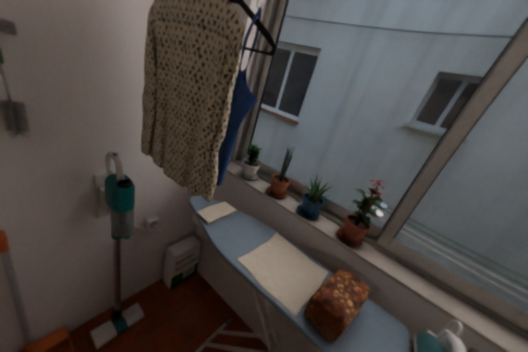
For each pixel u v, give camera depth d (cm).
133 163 108.3
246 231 105.9
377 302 94.9
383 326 79.0
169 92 75.2
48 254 98.3
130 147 103.5
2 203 79.3
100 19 76.0
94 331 125.4
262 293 78.5
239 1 70.3
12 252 88.3
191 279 174.8
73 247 105.0
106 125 91.6
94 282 123.4
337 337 65.5
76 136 85.6
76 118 83.0
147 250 143.2
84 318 130.2
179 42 66.0
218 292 169.6
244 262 88.2
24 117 69.0
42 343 113.2
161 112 80.6
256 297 102.0
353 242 98.4
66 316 120.4
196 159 71.2
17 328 104.4
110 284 132.7
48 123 78.0
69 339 116.8
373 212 95.9
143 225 131.0
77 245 106.0
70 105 80.1
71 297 117.1
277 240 105.9
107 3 75.6
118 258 111.6
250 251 94.7
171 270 153.4
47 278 103.0
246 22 109.5
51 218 92.4
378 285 93.3
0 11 61.8
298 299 79.3
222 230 101.9
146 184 119.6
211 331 145.0
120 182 86.3
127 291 146.7
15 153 75.6
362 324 77.4
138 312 139.1
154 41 76.3
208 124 65.1
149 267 152.2
